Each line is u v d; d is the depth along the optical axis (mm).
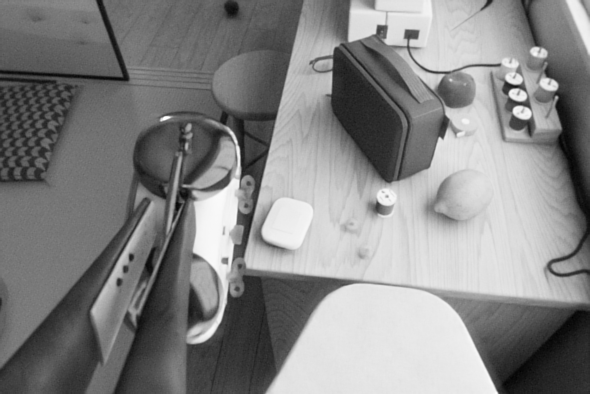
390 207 742
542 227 742
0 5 1910
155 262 183
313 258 719
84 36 1979
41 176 1757
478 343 858
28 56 2103
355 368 536
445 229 745
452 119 880
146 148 191
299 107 929
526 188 791
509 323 782
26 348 112
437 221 755
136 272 166
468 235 737
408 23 987
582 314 763
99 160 1845
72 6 1872
